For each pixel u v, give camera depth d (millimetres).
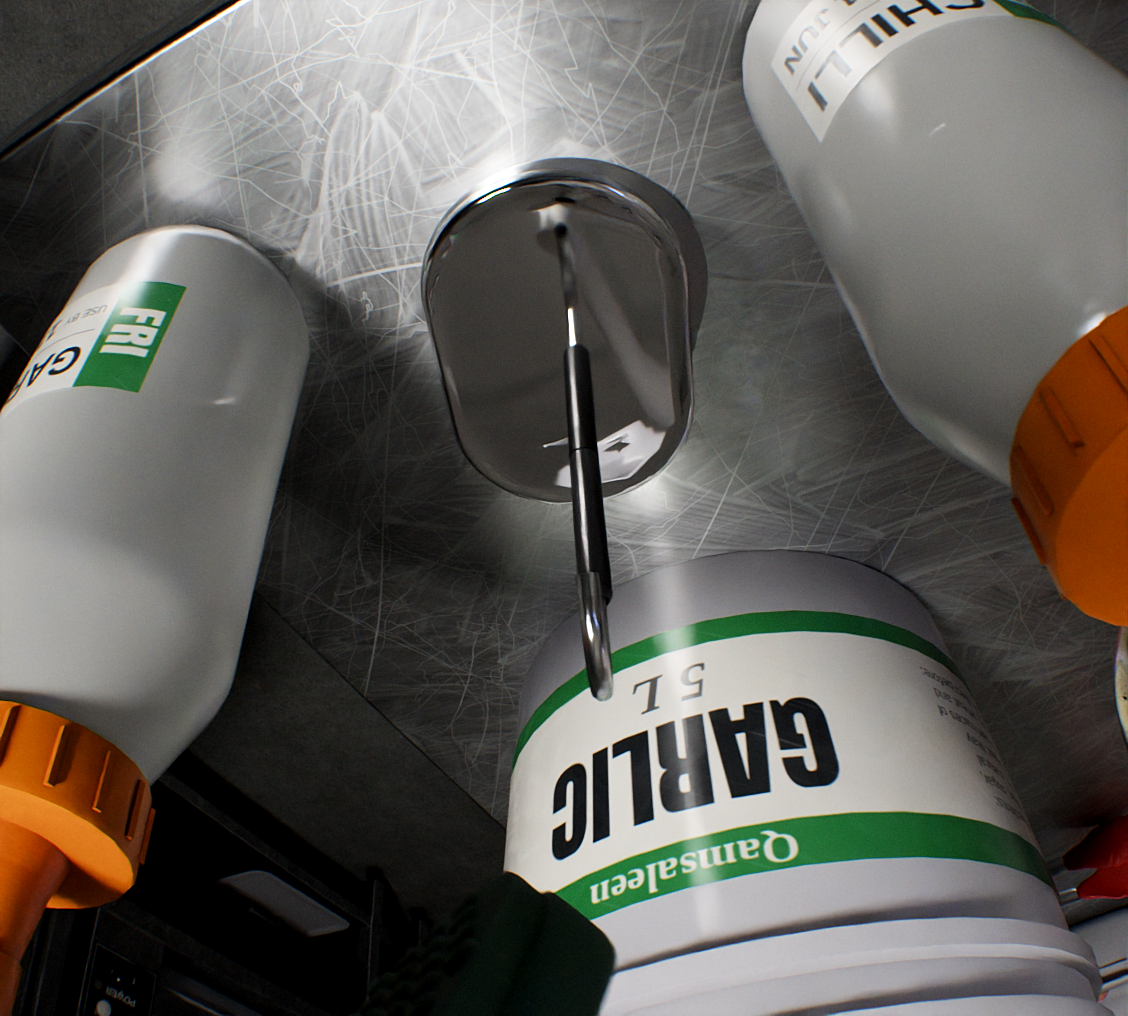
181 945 1649
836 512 367
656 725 326
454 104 259
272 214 278
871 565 387
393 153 268
